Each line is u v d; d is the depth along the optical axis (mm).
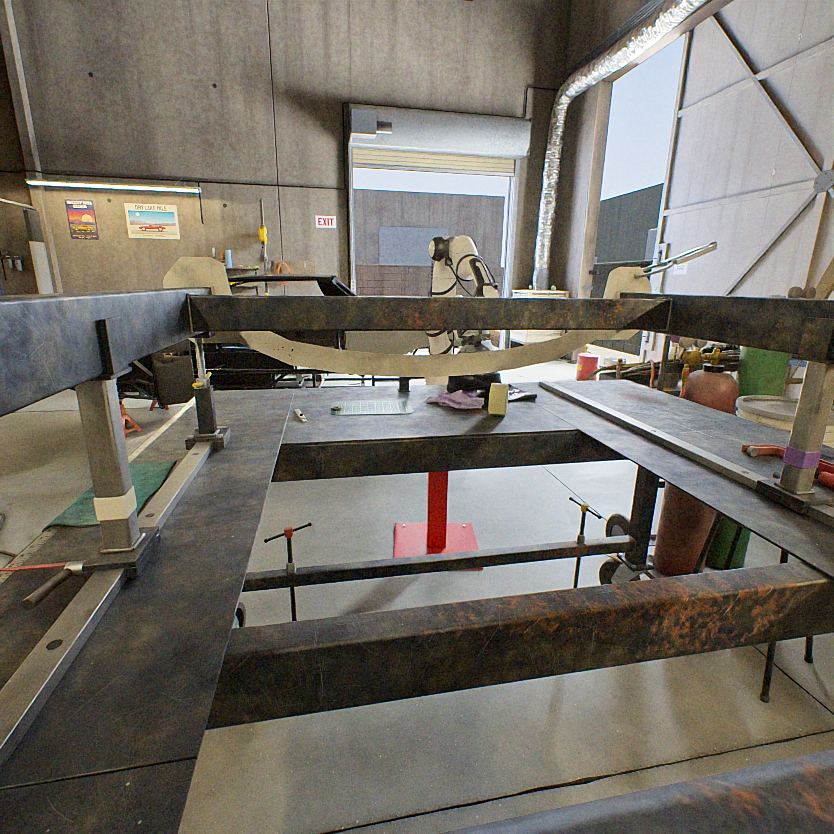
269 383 4153
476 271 1807
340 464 1258
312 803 1281
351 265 8584
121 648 536
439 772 1367
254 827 1223
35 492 3093
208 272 1178
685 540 2108
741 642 689
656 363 2227
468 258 1874
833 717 1561
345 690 576
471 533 2647
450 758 1407
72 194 7581
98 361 585
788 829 59
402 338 3951
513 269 9293
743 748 1454
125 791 387
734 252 5476
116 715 454
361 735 1474
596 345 10869
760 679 1708
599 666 647
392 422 1416
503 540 2603
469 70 8216
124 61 7262
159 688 485
